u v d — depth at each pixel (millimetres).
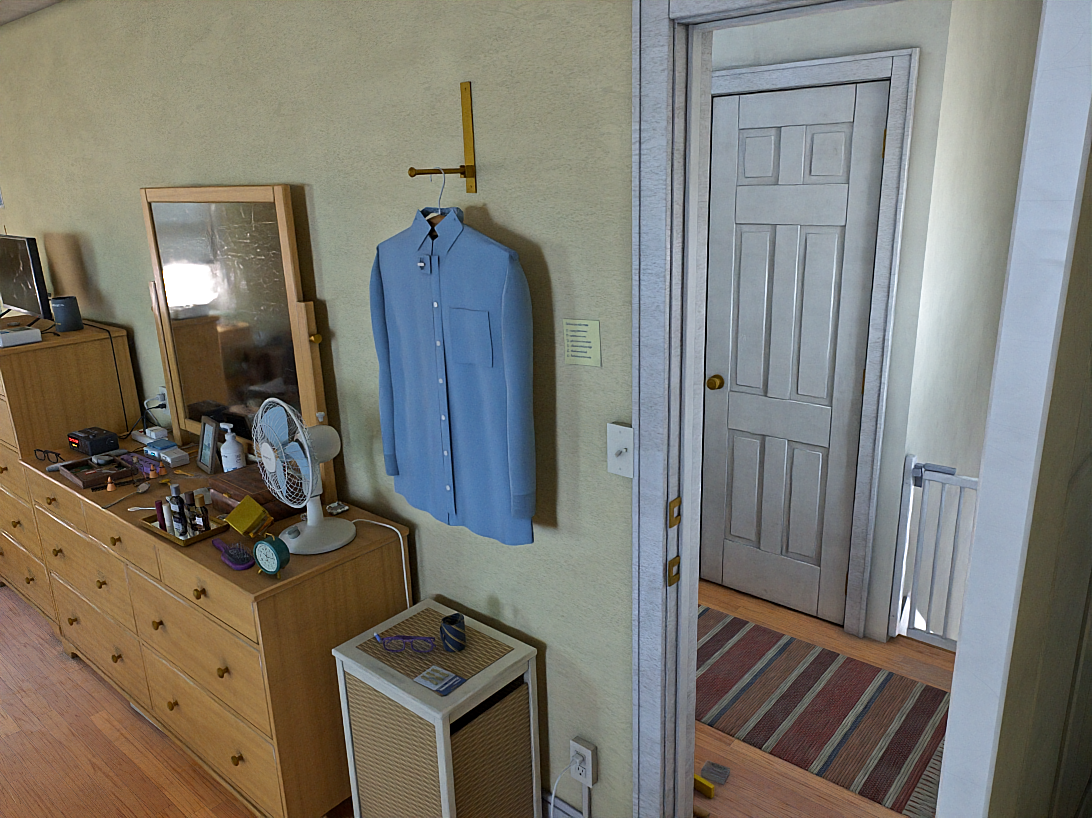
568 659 2060
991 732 576
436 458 1985
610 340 1728
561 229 1743
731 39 2952
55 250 3686
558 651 2078
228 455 2665
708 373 3350
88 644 3022
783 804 2356
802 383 3092
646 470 1722
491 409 1834
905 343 2804
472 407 1877
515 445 1792
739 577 3492
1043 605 616
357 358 2351
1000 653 559
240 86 2410
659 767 1910
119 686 2889
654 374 1649
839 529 3133
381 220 2131
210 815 2389
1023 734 652
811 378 3064
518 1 1675
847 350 2944
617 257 1665
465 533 2214
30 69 3381
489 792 2034
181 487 2679
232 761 2271
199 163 2672
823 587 3238
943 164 2680
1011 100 3181
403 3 1891
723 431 3370
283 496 2217
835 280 2920
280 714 2105
